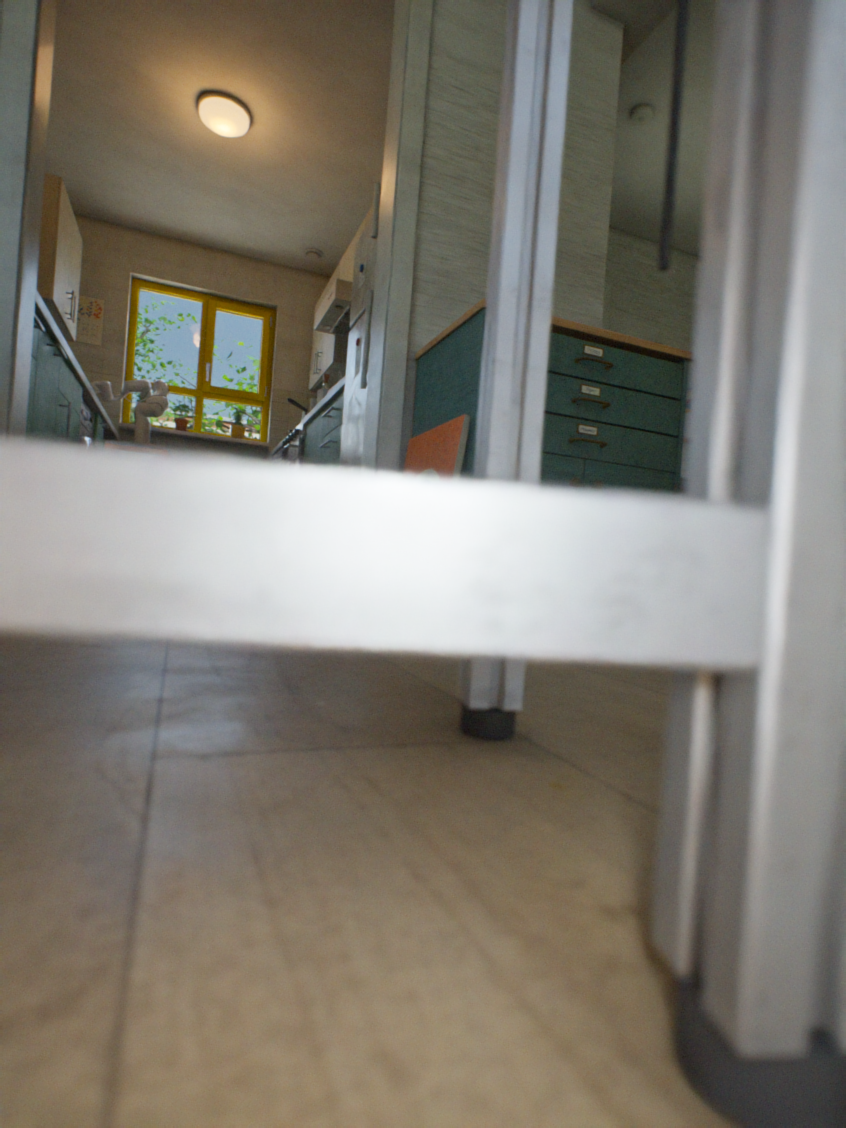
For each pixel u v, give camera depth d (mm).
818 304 129
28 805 273
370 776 340
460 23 1976
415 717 476
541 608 124
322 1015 161
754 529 130
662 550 127
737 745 137
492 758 388
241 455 4960
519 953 193
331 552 119
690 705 157
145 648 696
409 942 195
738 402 153
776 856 129
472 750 402
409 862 246
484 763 377
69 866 225
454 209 1986
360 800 306
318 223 4355
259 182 3920
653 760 409
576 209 2162
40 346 2142
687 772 156
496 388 424
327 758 365
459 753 393
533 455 428
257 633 117
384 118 3270
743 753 135
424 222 1949
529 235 434
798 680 130
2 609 111
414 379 1951
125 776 314
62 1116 128
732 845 137
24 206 1542
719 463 153
